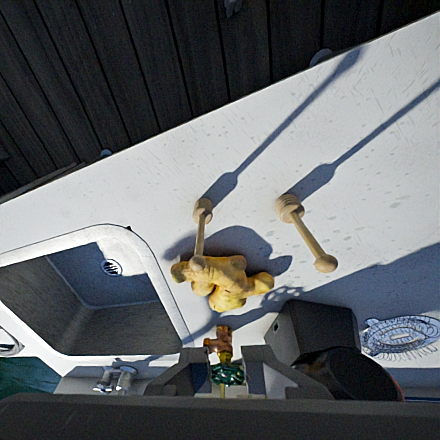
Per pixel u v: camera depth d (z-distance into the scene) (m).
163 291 0.334
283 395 0.089
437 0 0.614
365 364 0.233
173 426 0.064
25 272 0.508
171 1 0.712
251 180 0.212
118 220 0.272
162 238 0.275
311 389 0.076
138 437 0.063
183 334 0.395
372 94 0.160
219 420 0.063
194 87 0.836
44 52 0.860
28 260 0.518
